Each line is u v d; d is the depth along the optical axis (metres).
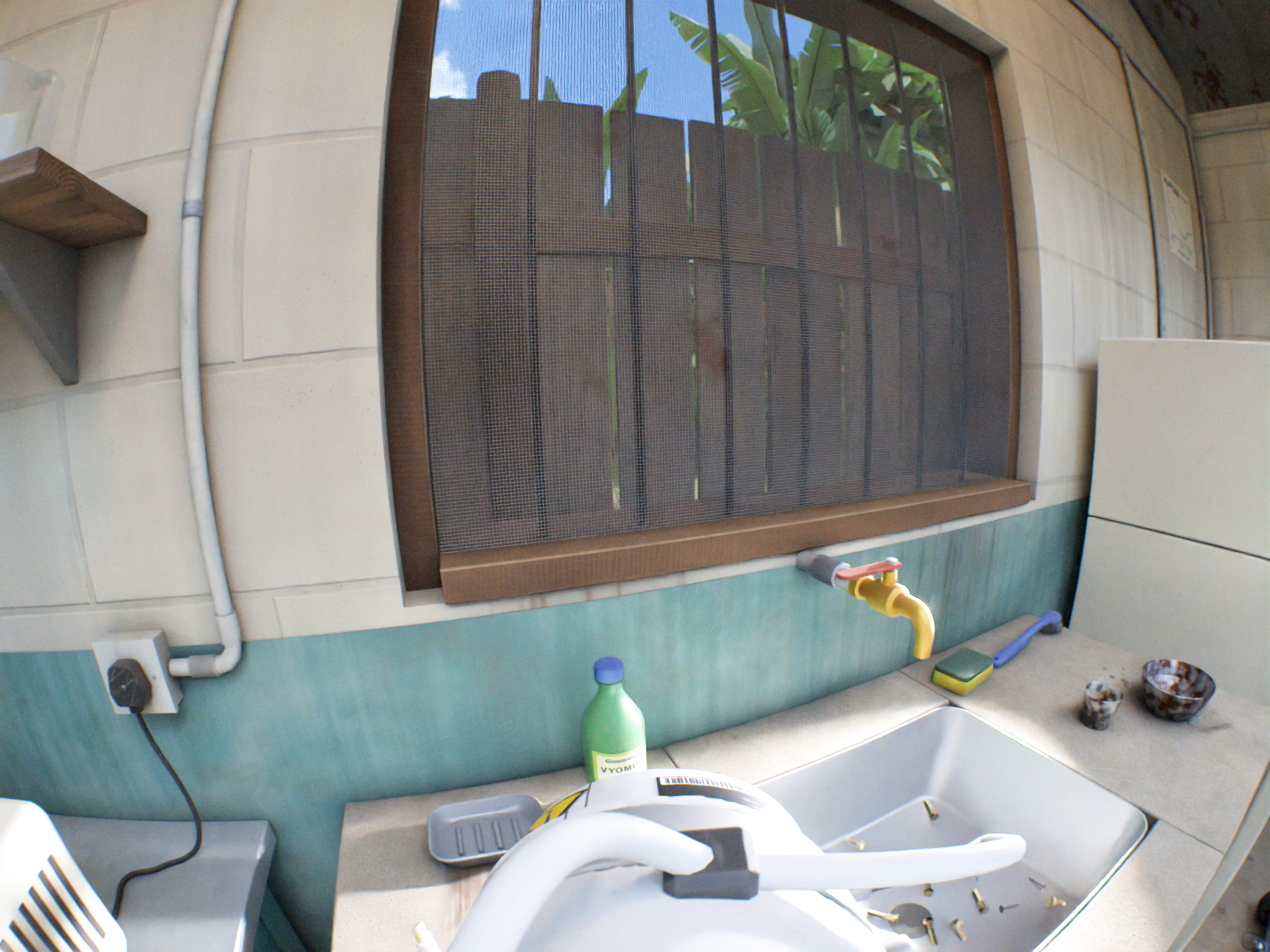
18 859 0.165
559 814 0.117
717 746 0.666
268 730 0.487
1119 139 0.954
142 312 0.379
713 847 0.060
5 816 0.180
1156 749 0.490
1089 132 0.886
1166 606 0.761
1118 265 0.977
